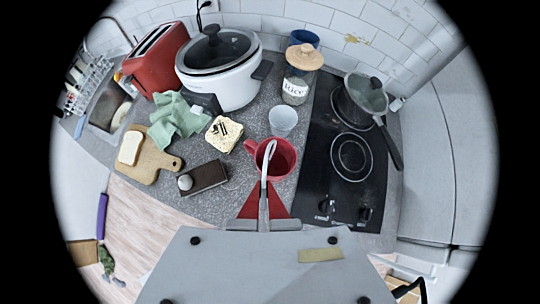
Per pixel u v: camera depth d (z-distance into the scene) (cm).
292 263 6.3
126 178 32.6
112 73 44.0
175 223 110.0
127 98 58.9
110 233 93.9
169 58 30.6
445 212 20.5
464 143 17.6
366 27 28.7
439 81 25.4
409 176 38.3
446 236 17.5
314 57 27.7
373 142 40.6
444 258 15.3
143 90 32.6
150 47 24.0
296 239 8.0
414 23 18.7
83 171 71.6
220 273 5.4
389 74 40.7
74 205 56.4
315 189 35.7
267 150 20.6
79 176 66.1
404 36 24.5
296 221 10.2
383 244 33.0
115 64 46.6
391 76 41.0
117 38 35.7
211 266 5.7
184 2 28.2
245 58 25.8
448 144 23.4
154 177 32.6
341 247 7.1
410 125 41.2
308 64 26.8
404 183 40.0
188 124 38.2
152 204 111.7
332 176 36.8
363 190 36.4
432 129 30.2
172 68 33.7
